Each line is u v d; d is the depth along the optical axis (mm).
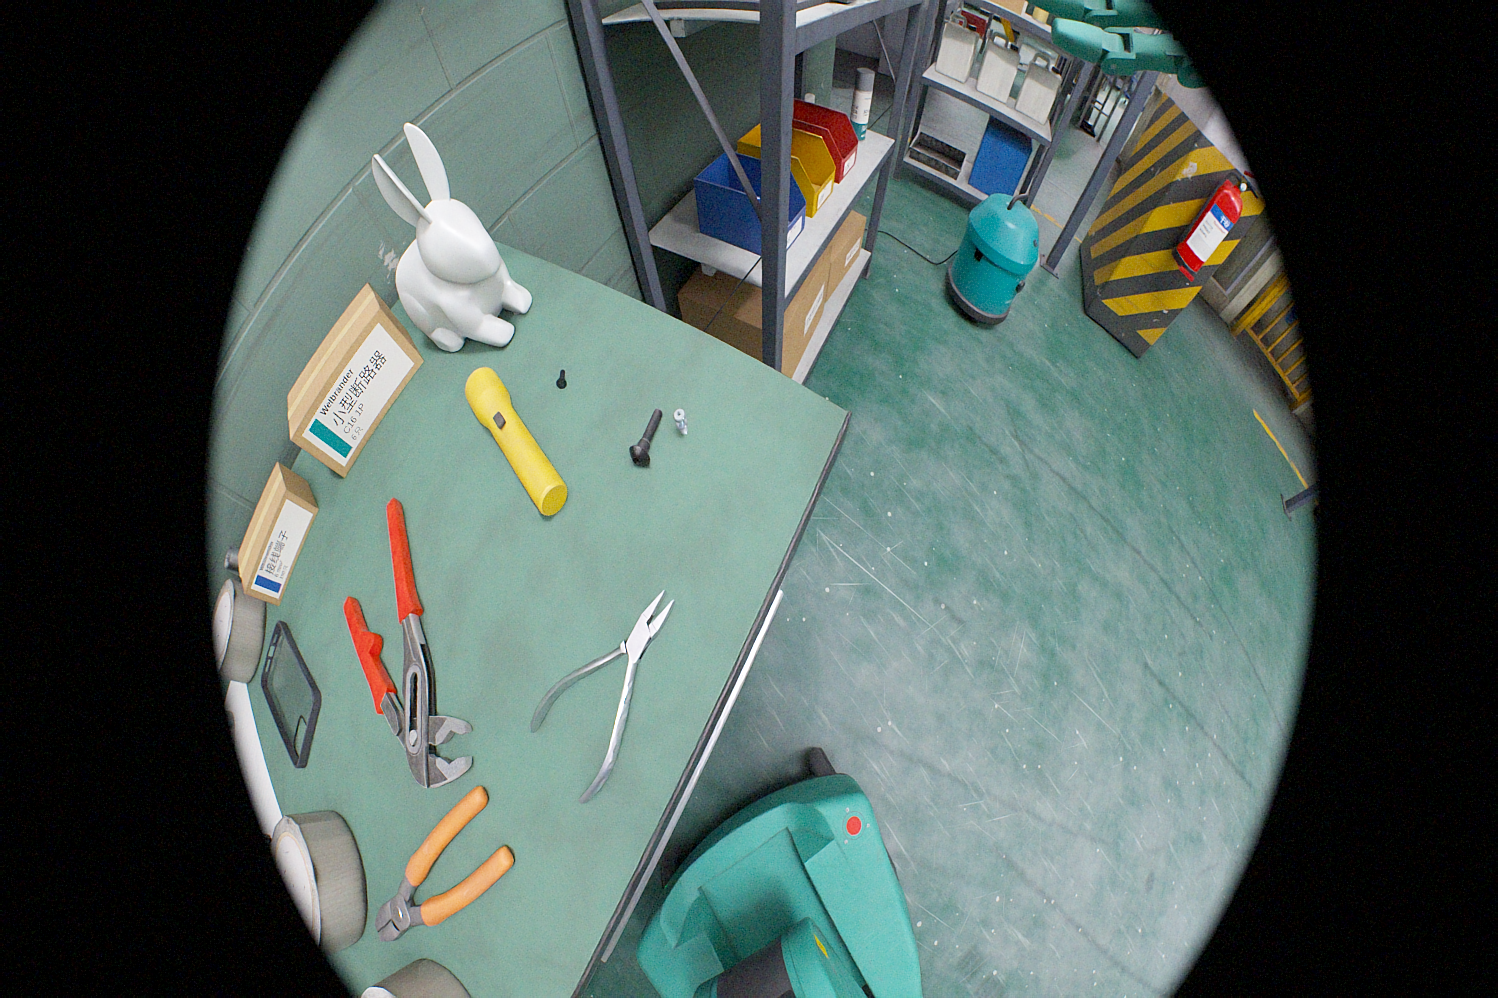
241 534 234
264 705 189
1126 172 1250
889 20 2255
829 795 616
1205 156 671
